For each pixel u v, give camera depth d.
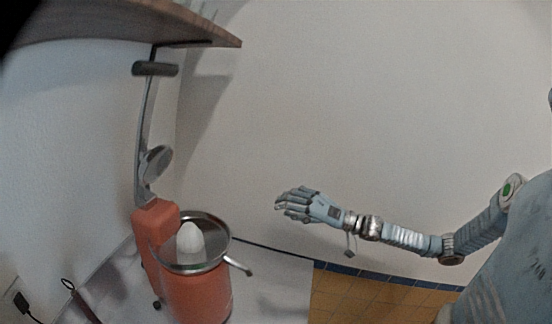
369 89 0.530
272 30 0.461
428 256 0.586
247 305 0.565
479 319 0.231
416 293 0.912
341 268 0.856
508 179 0.311
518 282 0.180
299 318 0.570
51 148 0.179
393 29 0.422
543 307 0.114
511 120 0.475
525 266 0.177
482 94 0.463
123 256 0.484
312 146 0.633
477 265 0.805
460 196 0.653
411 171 0.635
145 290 0.480
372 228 0.575
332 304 0.987
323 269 0.867
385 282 0.883
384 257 0.816
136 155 0.304
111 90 0.293
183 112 0.601
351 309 0.998
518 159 0.536
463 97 0.486
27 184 0.131
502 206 0.323
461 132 0.544
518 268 0.192
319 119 0.590
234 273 0.656
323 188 0.697
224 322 0.493
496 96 0.451
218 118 0.609
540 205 0.176
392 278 0.865
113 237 0.443
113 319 0.354
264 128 0.617
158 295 0.461
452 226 0.716
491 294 0.233
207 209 0.783
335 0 0.395
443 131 0.555
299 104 0.573
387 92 0.526
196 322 0.418
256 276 0.672
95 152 0.316
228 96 0.572
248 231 0.813
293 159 0.659
